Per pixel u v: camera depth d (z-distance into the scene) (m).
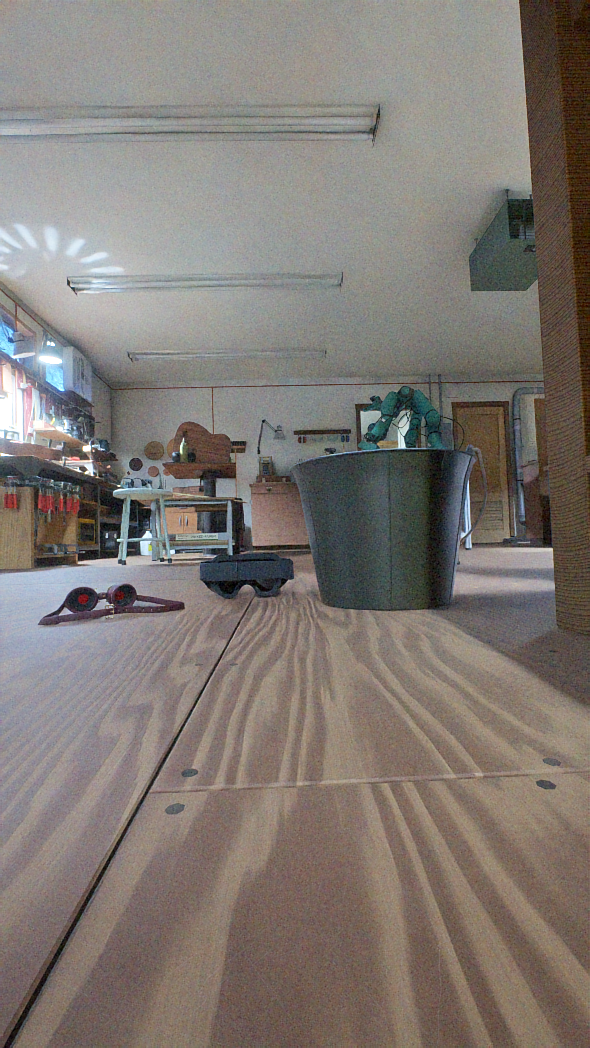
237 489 6.386
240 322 4.783
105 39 2.046
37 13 1.931
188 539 3.339
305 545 5.836
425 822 0.168
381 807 0.178
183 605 0.753
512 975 0.107
